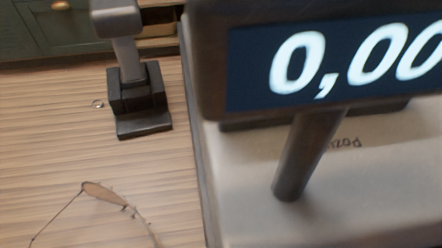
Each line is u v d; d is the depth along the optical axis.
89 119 0.496
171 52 1.976
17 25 1.585
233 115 0.111
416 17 0.087
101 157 0.452
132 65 0.447
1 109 0.507
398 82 0.111
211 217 0.291
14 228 0.387
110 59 1.940
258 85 0.100
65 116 0.499
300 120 0.141
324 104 0.115
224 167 0.221
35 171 0.437
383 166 0.223
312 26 0.084
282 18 0.081
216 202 0.207
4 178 0.430
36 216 0.397
